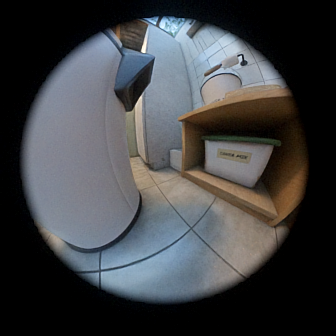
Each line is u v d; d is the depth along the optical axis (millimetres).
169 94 305
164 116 339
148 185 246
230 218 72
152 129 326
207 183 178
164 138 381
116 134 79
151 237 71
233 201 100
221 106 85
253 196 65
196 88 330
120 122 86
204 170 253
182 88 334
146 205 151
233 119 121
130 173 130
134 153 873
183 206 143
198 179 211
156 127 335
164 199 174
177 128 413
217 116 137
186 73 293
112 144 72
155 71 194
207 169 234
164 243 60
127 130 734
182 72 273
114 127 72
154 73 199
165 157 420
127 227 76
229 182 149
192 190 201
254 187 85
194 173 246
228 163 152
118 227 60
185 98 377
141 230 83
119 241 50
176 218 112
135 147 859
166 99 308
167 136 388
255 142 66
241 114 79
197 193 183
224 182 156
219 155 176
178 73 264
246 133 172
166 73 229
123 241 53
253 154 79
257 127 91
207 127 281
